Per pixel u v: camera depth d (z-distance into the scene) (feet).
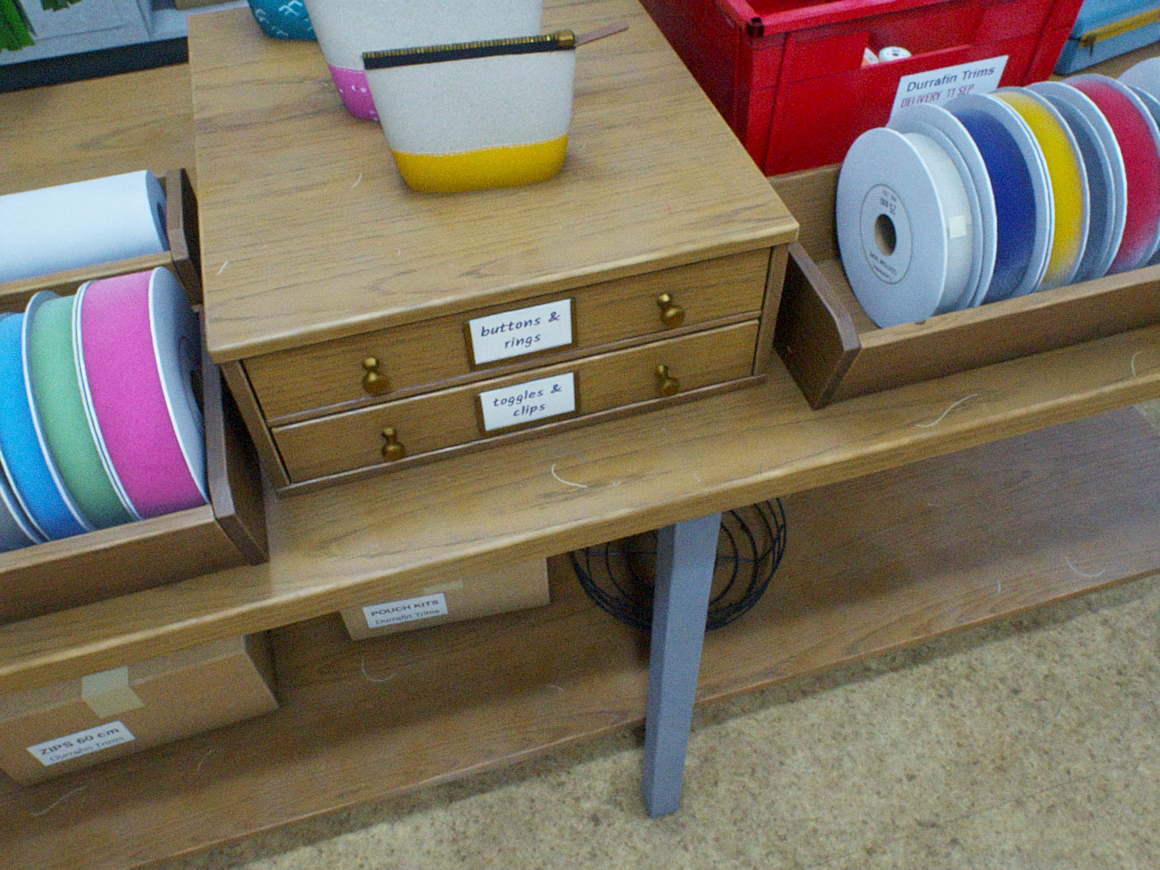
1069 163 2.185
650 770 3.956
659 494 2.279
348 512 2.269
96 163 3.226
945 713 4.589
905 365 2.348
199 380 2.141
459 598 4.010
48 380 1.825
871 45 3.547
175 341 2.001
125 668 3.502
